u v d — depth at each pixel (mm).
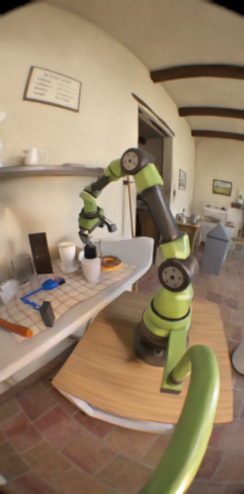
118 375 332
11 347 254
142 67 733
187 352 149
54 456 260
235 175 2480
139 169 279
